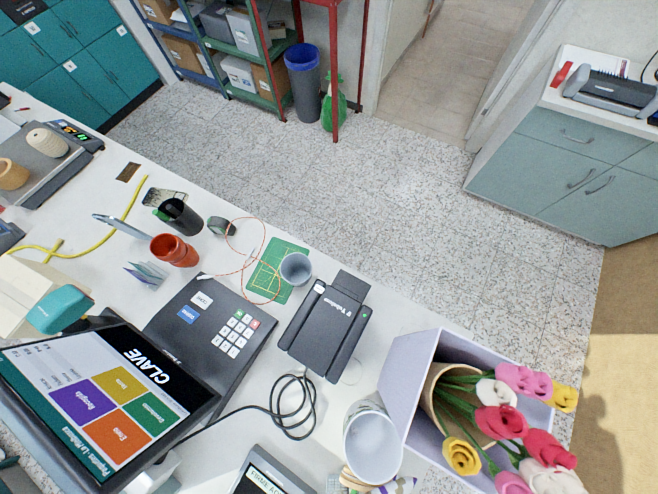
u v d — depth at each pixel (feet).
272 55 5.550
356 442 1.605
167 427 1.133
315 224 5.630
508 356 4.382
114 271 2.213
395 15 5.816
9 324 1.735
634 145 3.270
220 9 5.510
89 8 5.616
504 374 0.716
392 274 5.080
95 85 6.344
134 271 2.097
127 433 1.026
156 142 6.920
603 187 3.803
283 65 6.241
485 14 8.623
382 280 5.041
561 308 4.654
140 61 6.948
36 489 3.921
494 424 0.669
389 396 1.259
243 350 1.752
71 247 2.334
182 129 7.073
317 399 1.744
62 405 1.001
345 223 5.602
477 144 5.946
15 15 4.791
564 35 3.731
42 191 2.491
